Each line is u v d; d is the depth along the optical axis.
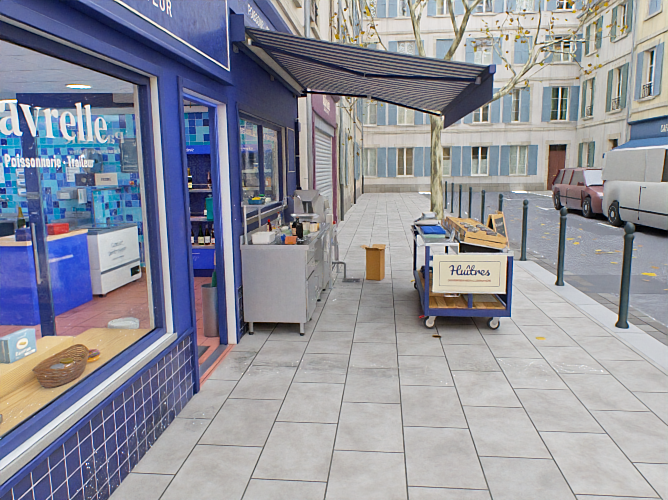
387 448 2.892
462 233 4.891
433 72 4.771
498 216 7.286
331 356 4.313
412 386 3.702
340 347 4.526
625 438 2.961
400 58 4.416
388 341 4.663
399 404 3.425
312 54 4.946
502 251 4.772
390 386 3.708
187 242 3.459
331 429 3.111
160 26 2.891
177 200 3.312
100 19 2.361
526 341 4.611
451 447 2.893
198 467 2.734
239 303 4.743
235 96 4.604
